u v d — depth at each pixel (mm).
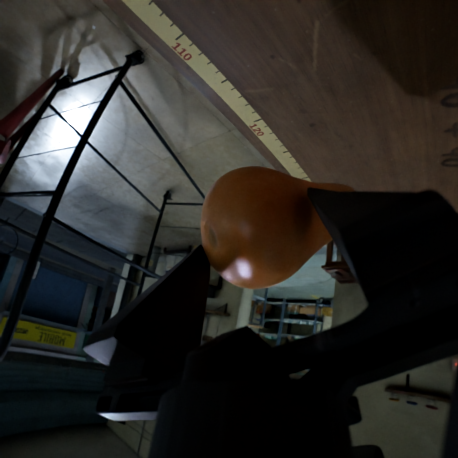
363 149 239
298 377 5656
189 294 137
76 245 5306
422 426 1561
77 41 961
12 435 2812
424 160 228
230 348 71
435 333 57
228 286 3317
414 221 55
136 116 1402
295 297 5935
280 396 53
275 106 216
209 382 57
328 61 164
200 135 1485
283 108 216
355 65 161
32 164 2129
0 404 2614
